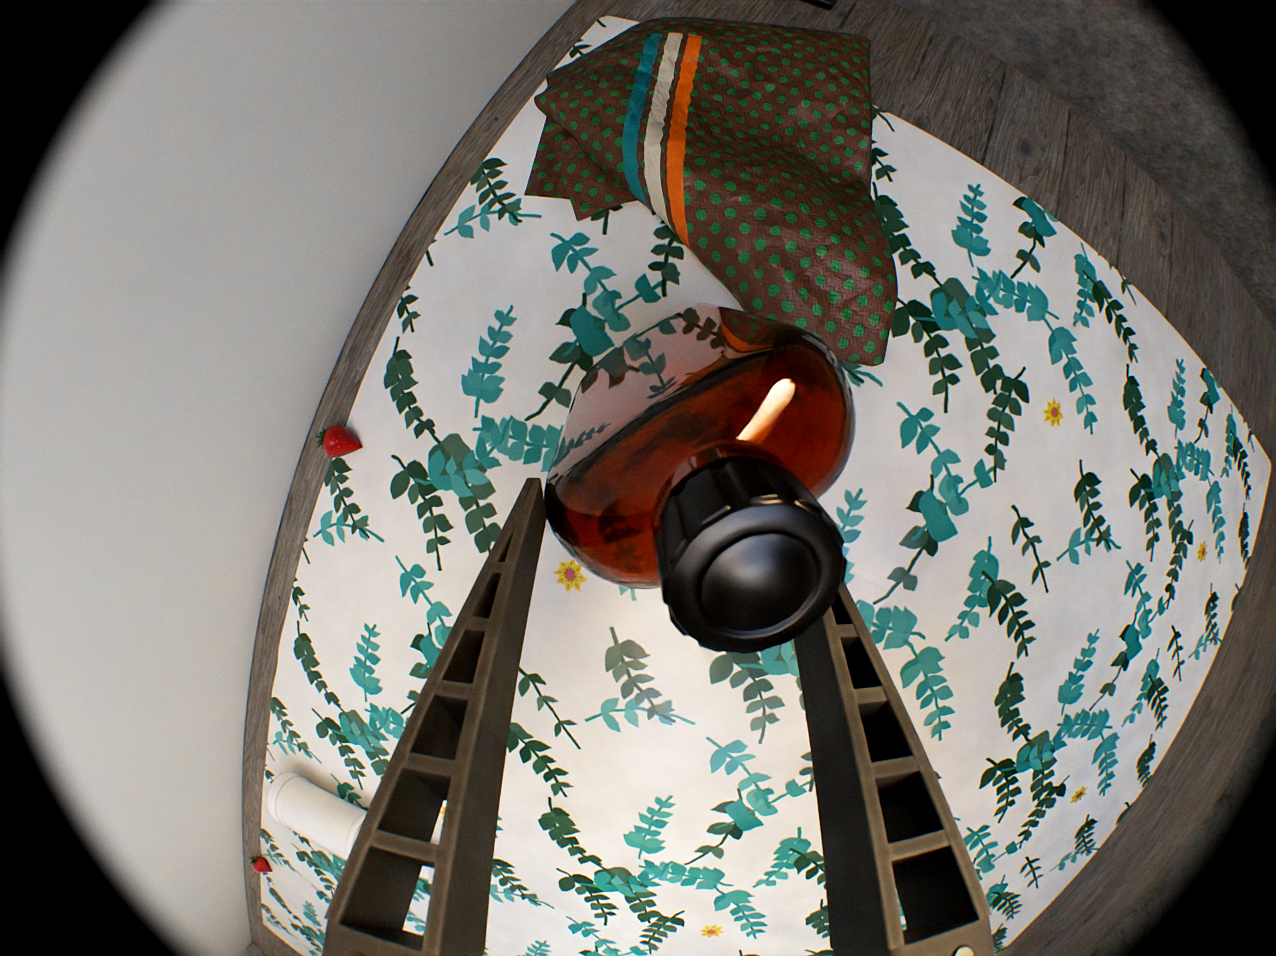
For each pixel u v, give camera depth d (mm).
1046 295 315
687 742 349
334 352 370
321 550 381
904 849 59
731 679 345
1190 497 295
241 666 379
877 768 73
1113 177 300
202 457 268
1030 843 312
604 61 312
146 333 183
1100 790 303
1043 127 309
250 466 324
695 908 348
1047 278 314
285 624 387
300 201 253
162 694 264
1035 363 317
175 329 204
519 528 121
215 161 172
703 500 81
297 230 266
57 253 99
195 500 272
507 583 106
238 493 319
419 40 249
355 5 182
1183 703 289
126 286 155
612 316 352
